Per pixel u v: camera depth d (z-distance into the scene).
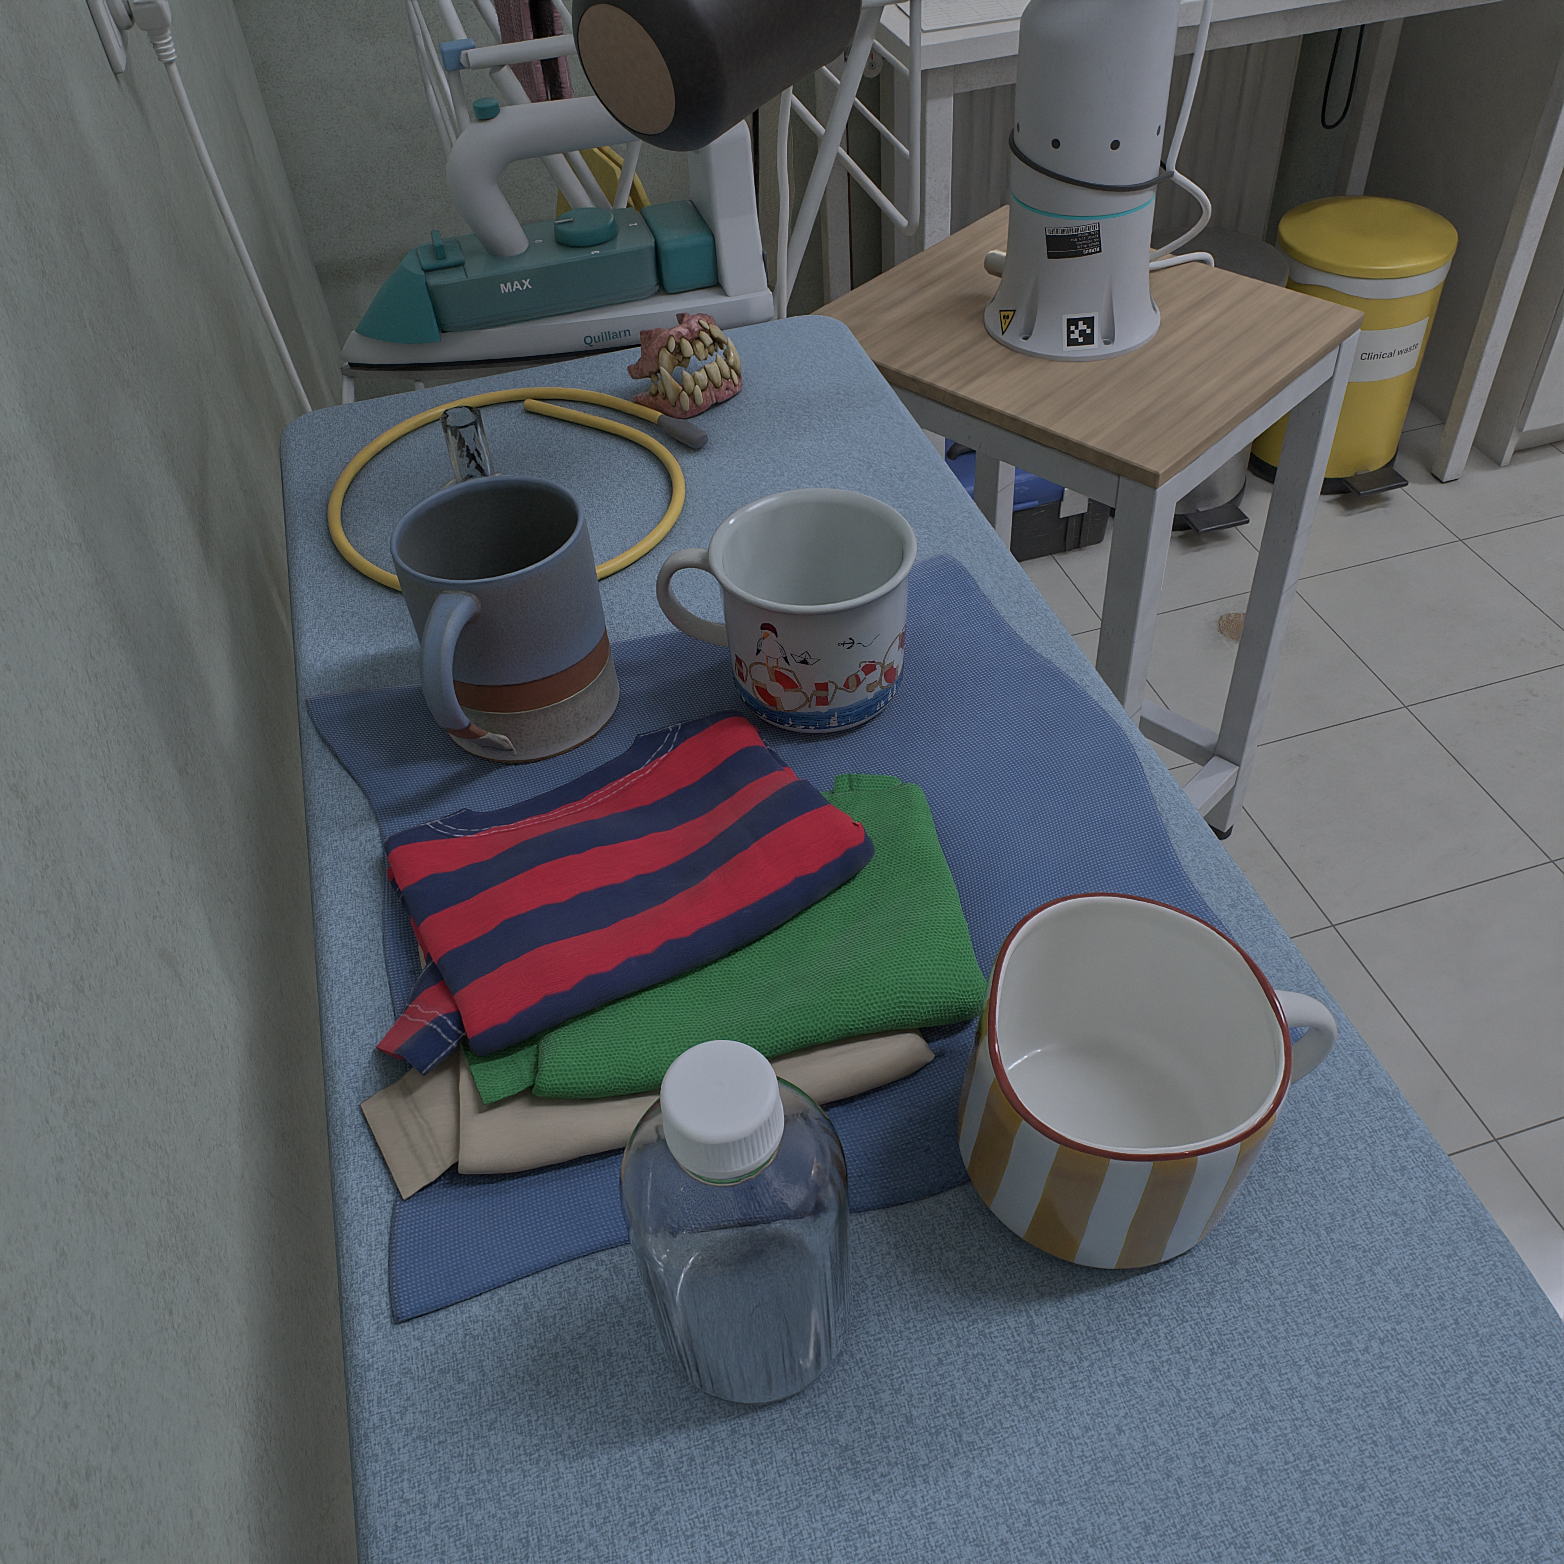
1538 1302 0.428
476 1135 0.471
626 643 0.679
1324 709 1.896
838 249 2.110
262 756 0.765
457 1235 0.462
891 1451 0.407
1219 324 1.260
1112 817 0.579
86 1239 0.370
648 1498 0.401
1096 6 1.045
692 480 0.781
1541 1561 0.377
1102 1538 0.387
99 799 0.472
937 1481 0.400
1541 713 1.868
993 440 1.202
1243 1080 0.445
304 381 1.502
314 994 0.742
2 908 0.370
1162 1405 0.412
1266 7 1.600
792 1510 0.397
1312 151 2.446
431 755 0.629
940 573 0.703
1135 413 1.160
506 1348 0.435
